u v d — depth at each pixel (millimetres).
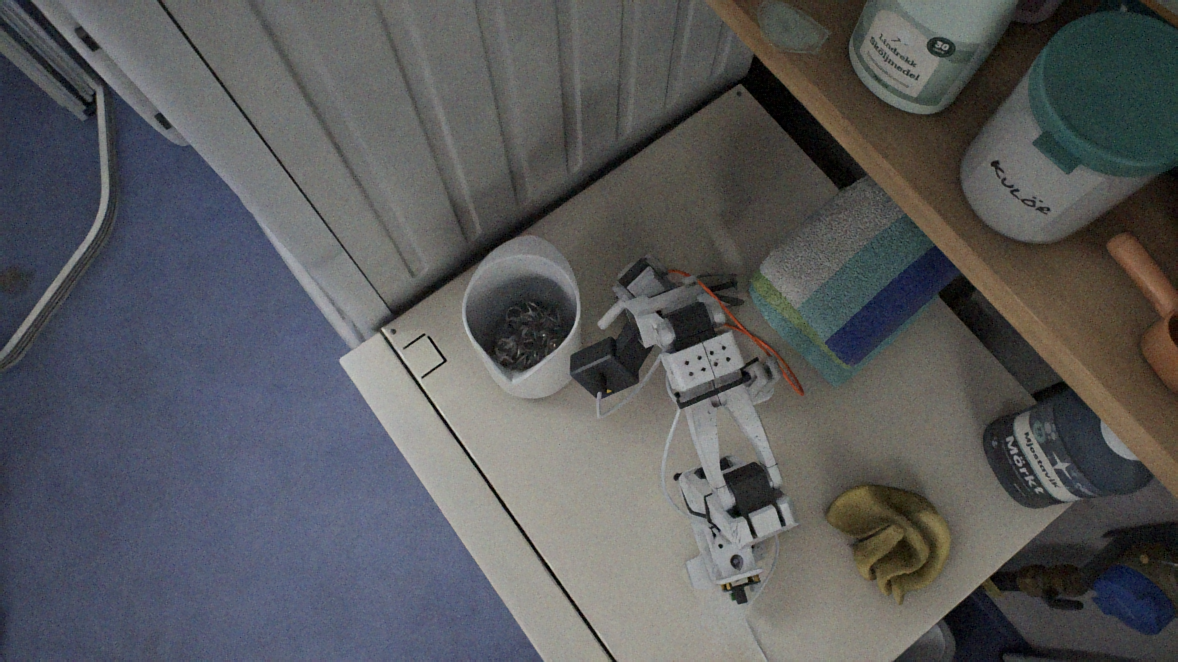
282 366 1852
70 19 506
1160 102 495
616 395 922
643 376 929
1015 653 1618
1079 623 1386
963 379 925
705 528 824
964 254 611
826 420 912
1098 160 490
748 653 842
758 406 918
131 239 1949
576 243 976
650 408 918
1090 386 582
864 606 855
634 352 684
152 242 1946
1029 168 533
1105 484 727
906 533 850
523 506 888
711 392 626
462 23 628
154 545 1740
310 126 613
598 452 904
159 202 1974
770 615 853
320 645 1680
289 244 725
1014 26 658
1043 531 1300
